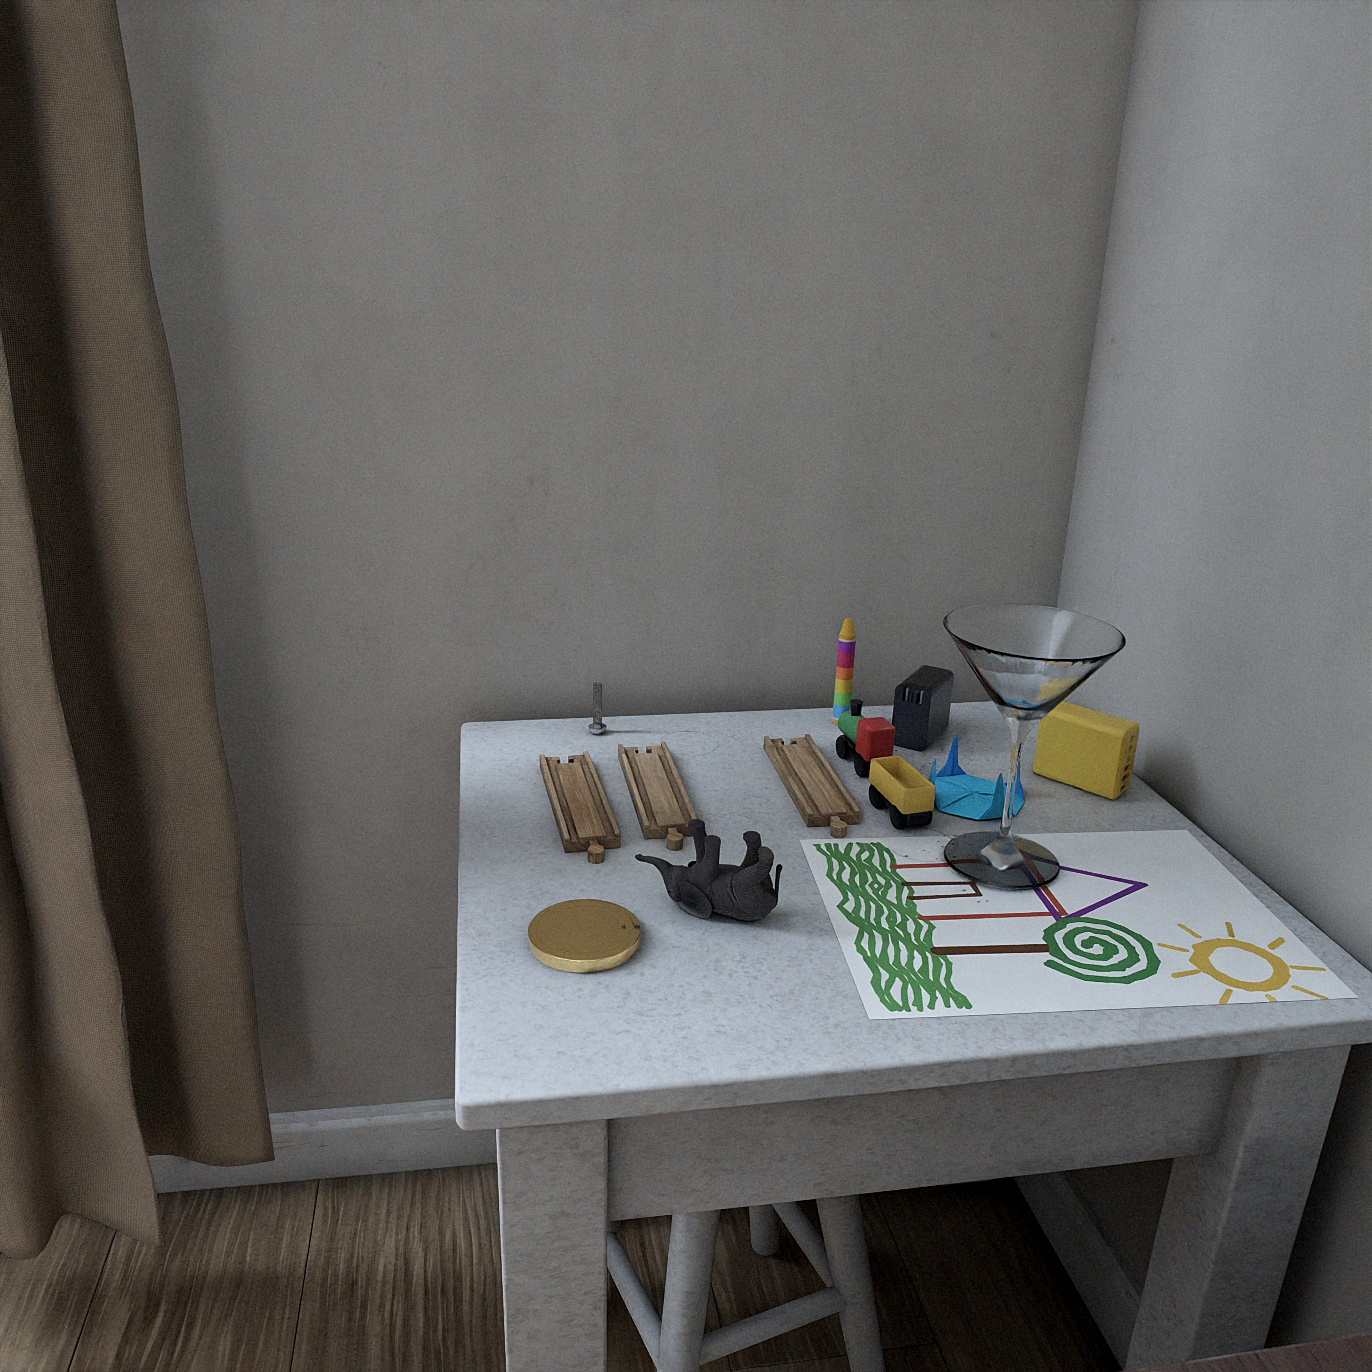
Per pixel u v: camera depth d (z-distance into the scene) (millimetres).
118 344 784
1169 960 724
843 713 995
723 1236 1169
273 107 884
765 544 1070
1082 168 997
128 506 823
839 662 1042
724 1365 1033
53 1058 945
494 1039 640
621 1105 609
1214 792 900
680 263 972
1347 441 747
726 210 963
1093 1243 1085
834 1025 659
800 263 988
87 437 806
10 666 796
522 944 726
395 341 958
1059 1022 665
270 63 874
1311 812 792
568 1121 608
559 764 942
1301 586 795
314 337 947
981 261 1011
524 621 1060
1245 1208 744
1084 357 1056
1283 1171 737
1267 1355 488
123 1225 981
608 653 1083
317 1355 1031
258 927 1124
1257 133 820
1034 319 1037
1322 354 766
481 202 932
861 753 956
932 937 743
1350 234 736
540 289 962
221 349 939
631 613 1073
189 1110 1030
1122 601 1022
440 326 960
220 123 882
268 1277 1107
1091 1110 719
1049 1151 725
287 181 904
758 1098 622
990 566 1114
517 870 809
